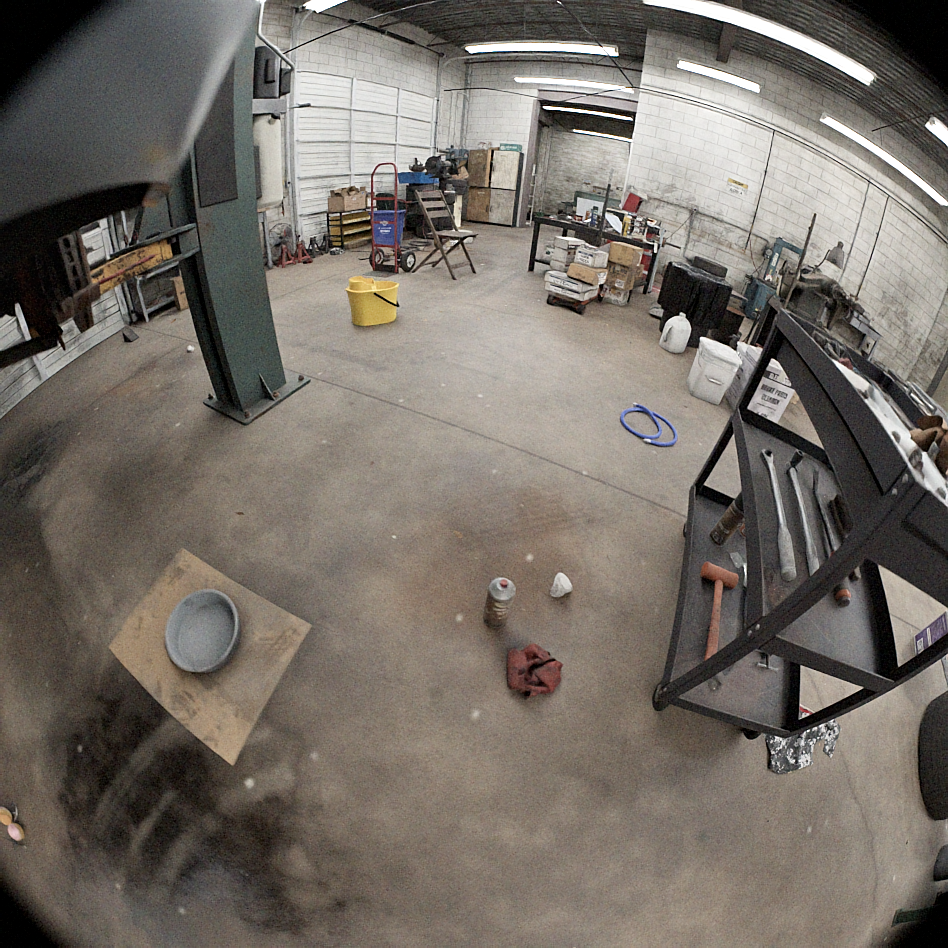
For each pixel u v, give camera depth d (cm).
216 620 88.7
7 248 8.2
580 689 87.5
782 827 51.8
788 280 182.4
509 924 44.1
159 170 9.1
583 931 41.6
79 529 100.2
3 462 118.3
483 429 160.5
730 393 207.3
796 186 306.2
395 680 86.3
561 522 127.4
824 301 160.1
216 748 64.4
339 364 195.4
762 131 274.7
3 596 66.5
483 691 86.3
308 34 209.5
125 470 126.6
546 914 45.8
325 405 166.3
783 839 49.0
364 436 151.7
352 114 373.7
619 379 207.7
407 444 149.9
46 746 41.8
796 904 30.9
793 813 53.9
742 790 63.3
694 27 177.7
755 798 60.7
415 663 90.1
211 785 57.5
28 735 39.9
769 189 337.7
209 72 6.2
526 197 703.5
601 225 277.0
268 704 76.4
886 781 48.2
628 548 121.3
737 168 344.2
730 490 147.3
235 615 85.7
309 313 255.9
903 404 53.7
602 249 288.3
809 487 79.1
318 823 57.9
